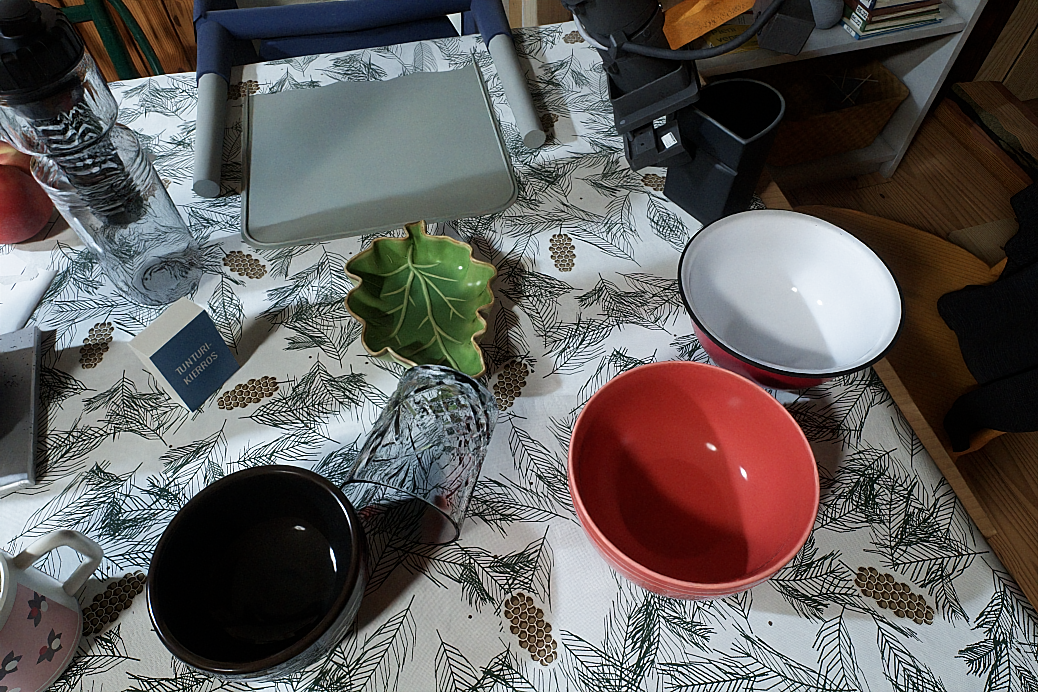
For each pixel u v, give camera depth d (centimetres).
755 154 56.6
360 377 54.7
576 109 74.3
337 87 76.9
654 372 46.0
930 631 42.9
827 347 54.4
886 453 50.2
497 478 49.6
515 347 56.2
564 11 120.4
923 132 188.3
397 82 77.3
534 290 59.7
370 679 41.9
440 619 43.9
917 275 99.3
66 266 62.0
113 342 57.1
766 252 56.8
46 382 54.8
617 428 48.3
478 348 51.8
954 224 167.9
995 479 129.3
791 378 47.7
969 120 181.1
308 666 42.5
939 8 146.8
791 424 43.2
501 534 47.1
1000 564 45.4
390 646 43.0
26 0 41.5
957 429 82.7
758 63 137.7
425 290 58.6
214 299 59.6
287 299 59.5
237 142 71.9
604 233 63.6
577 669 42.1
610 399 45.6
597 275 60.6
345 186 67.5
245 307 58.9
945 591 44.5
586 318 57.8
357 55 80.0
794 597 44.4
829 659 42.0
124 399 53.9
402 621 43.9
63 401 53.8
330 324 57.8
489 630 43.5
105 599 45.0
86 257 62.6
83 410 53.3
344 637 43.4
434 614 44.1
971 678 41.2
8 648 37.4
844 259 53.7
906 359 90.7
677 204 65.0
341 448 51.1
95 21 120.9
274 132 72.5
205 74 74.2
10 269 61.9
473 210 65.0
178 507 48.6
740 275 57.7
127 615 44.4
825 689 41.0
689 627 43.4
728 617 43.7
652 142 56.0
